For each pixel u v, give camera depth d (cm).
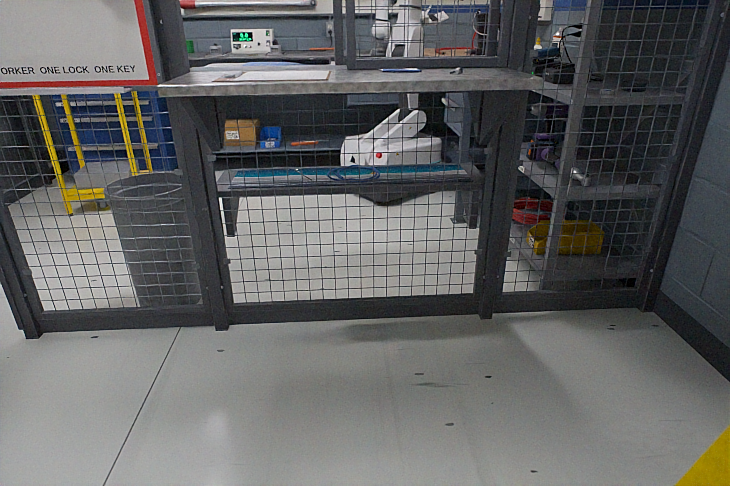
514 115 166.9
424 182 182.4
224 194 177.6
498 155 173.0
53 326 194.5
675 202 184.8
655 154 201.6
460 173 192.0
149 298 203.7
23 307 187.5
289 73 147.2
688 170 179.5
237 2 379.7
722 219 167.5
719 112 167.2
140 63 150.7
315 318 200.3
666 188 183.5
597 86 202.8
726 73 163.6
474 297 199.4
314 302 195.9
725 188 165.7
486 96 161.3
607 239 240.1
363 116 430.1
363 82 130.6
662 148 197.1
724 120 165.1
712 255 172.6
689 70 179.3
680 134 174.7
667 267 196.6
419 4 305.5
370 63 157.3
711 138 171.2
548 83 213.1
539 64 231.3
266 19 392.4
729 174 163.8
